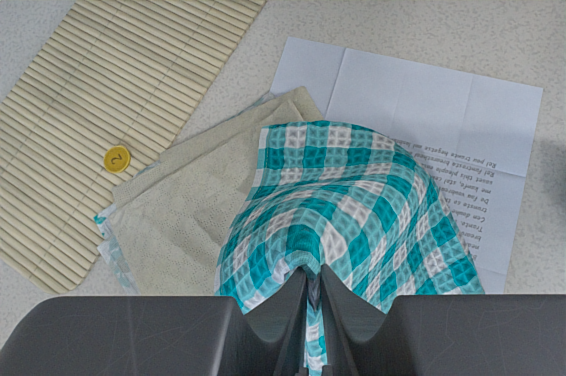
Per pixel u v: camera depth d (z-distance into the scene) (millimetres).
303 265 128
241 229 198
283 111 268
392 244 199
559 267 247
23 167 312
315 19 309
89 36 330
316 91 295
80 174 303
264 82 303
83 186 300
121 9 332
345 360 64
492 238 255
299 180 245
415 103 282
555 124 266
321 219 152
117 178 298
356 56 296
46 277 289
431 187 240
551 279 246
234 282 171
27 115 322
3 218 304
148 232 276
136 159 299
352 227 164
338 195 180
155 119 304
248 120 286
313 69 299
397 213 194
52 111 319
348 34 302
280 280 145
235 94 304
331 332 94
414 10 299
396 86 287
